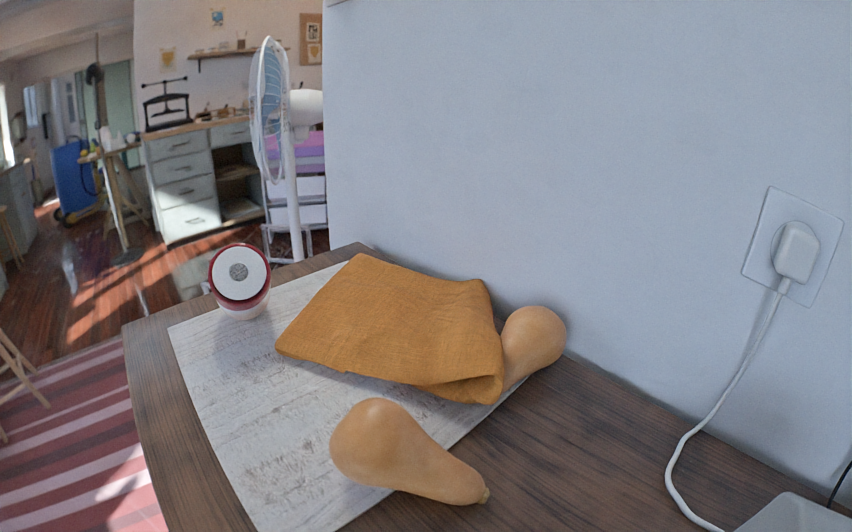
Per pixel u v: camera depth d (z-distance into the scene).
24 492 0.548
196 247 2.348
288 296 0.460
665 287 0.284
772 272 0.188
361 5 0.468
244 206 2.768
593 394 0.314
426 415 0.298
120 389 1.123
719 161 0.212
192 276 1.984
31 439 0.751
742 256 0.215
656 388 0.311
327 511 0.211
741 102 0.179
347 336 0.362
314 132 2.151
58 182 2.606
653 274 0.292
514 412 0.302
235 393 0.306
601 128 0.290
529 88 0.332
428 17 0.390
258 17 2.497
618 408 0.293
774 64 0.141
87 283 1.828
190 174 2.167
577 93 0.296
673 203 0.258
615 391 0.314
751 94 0.169
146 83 2.110
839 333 0.137
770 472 0.174
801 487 0.139
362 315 0.394
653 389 0.314
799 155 0.149
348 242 0.708
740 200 0.206
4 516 0.415
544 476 0.238
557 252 0.373
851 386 0.120
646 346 0.313
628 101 0.260
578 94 0.295
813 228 0.149
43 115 4.341
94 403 1.022
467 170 0.433
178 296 1.782
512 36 0.322
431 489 0.207
